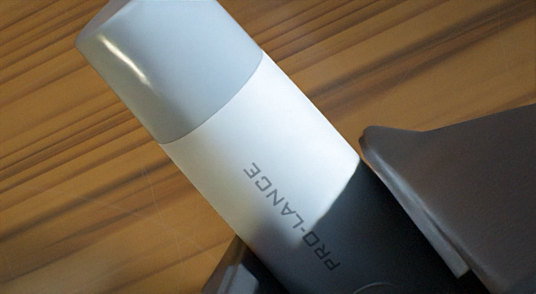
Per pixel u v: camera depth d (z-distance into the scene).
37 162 0.132
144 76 0.097
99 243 0.134
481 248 0.055
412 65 0.124
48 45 0.127
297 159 0.102
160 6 0.096
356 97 0.125
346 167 0.106
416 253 0.110
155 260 0.134
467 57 0.123
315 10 0.123
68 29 0.126
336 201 0.104
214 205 0.107
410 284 0.108
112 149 0.130
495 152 0.070
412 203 0.076
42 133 0.130
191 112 0.099
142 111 0.101
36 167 0.132
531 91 0.123
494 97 0.124
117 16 0.095
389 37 0.123
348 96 0.126
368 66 0.124
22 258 0.136
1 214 0.134
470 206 0.063
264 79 0.101
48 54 0.127
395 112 0.126
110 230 0.134
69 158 0.131
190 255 0.134
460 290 0.114
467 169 0.071
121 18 0.095
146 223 0.133
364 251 0.106
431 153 0.084
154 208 0.132
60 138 0.130
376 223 0.107
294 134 0.102
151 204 0.132
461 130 0.084
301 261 0.106
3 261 0.136
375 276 0.107
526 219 0.054
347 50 0.124
